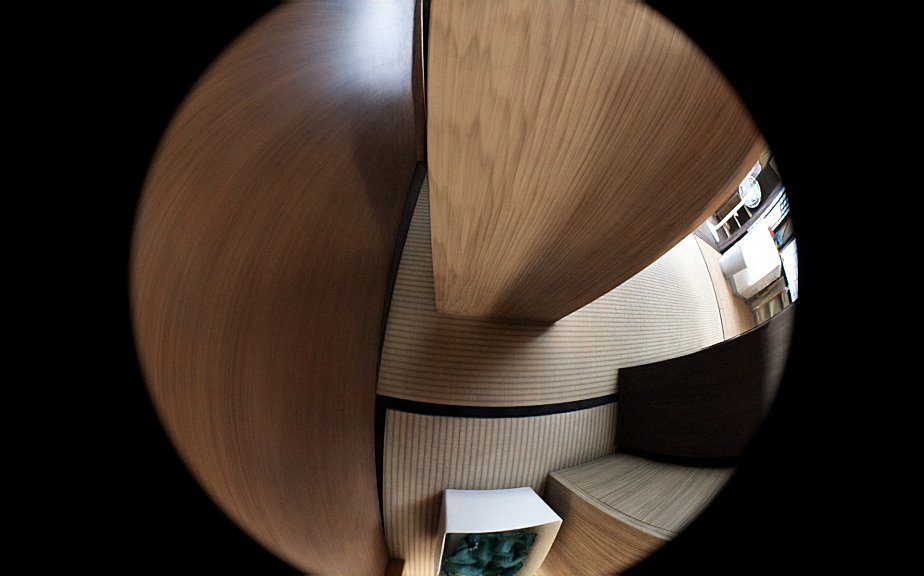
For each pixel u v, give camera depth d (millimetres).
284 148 104
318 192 175
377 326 422
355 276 303
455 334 458
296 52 50
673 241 156
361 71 162
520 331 473
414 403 383
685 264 682
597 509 131
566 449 348
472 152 120
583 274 255
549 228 182
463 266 265
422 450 338
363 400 313
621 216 149
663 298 563
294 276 154
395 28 168
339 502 132
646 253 189
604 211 149
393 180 452
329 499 117
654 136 72
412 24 217
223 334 67
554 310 403
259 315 106
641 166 97
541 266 248
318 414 168
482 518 189
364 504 193
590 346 468
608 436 357
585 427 373
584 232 179
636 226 154
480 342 455
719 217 1375
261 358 102
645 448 235
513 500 247
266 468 60
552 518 162
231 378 66
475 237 208
